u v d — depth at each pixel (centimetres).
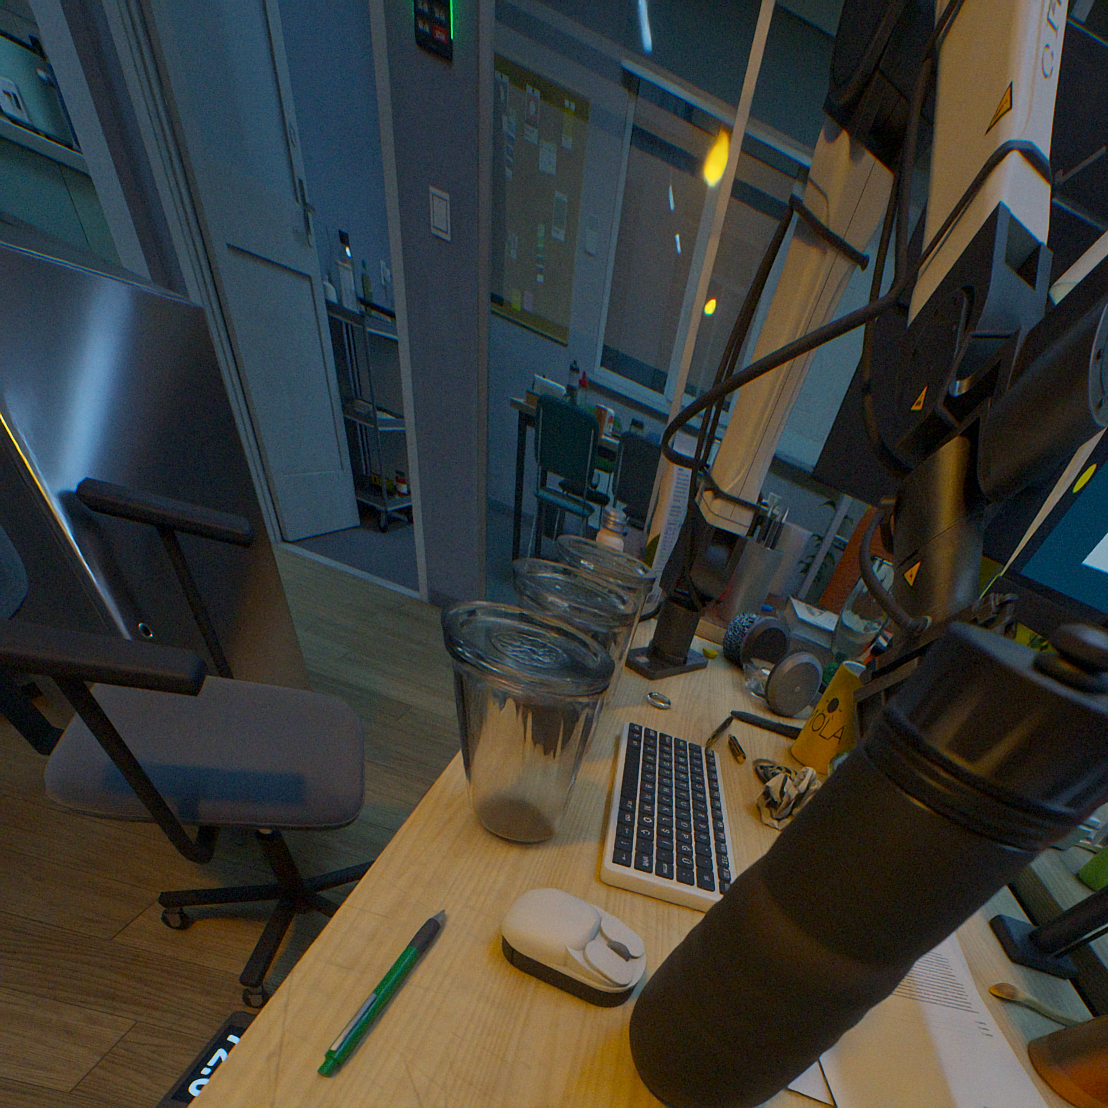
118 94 149.1
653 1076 20.4
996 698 8.0
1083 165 25.3
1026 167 24.9
